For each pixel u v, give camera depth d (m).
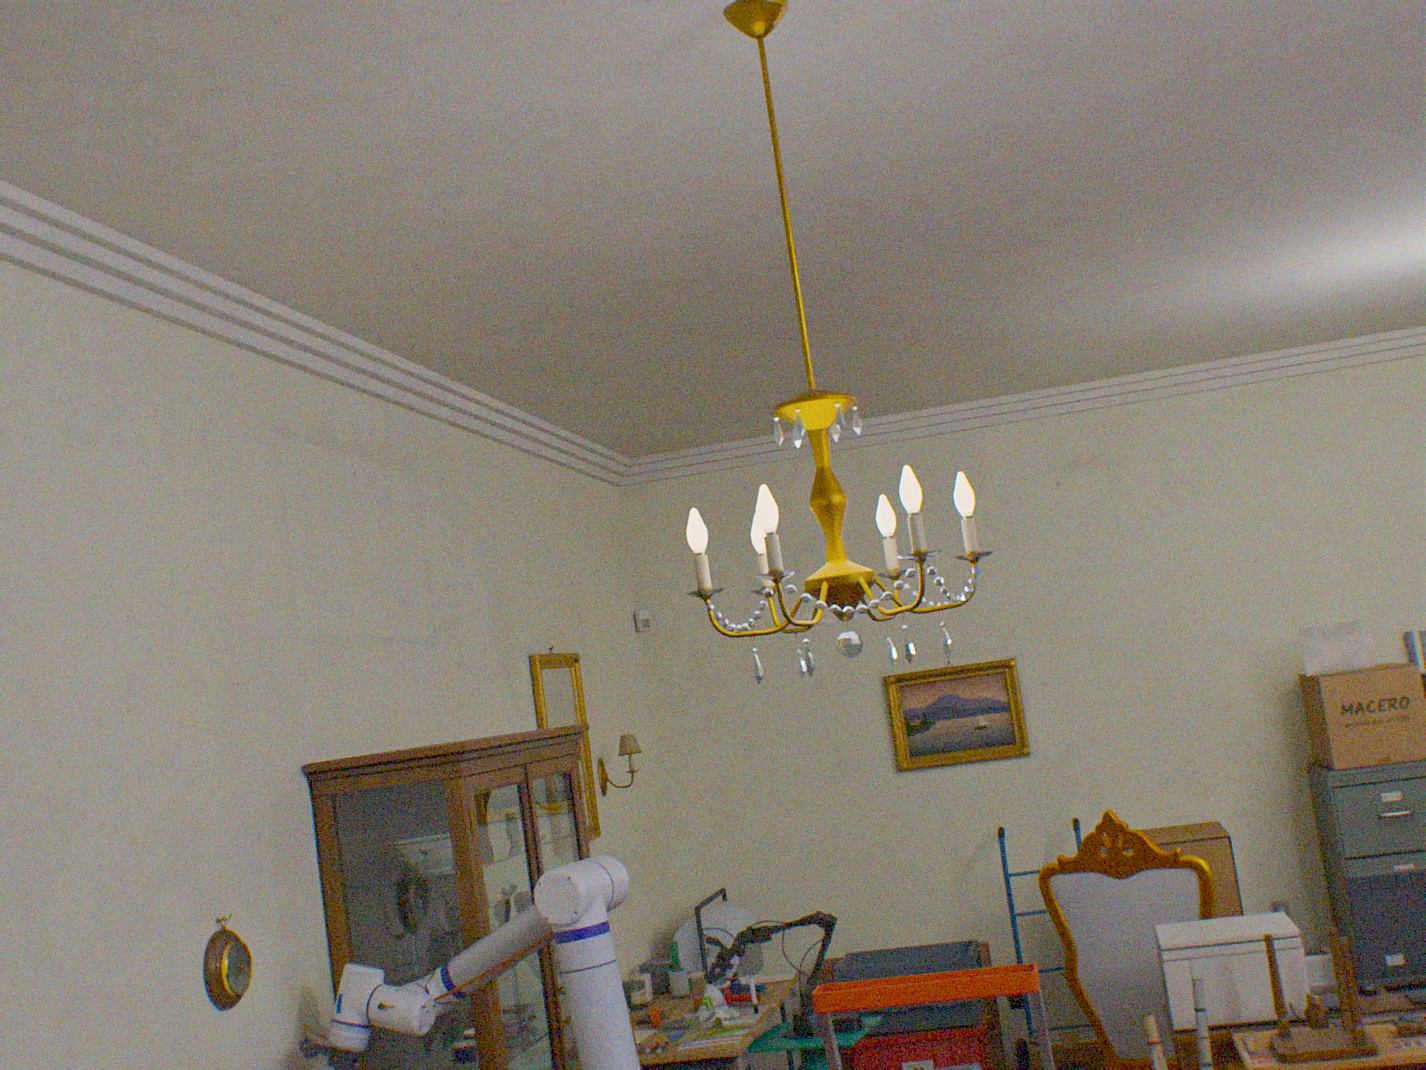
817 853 8.115
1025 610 7.991
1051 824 7.899
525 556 6.759
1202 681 7.803
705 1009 6.386
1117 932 6.427
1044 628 7.967
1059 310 6.157
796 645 8.205
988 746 7.973
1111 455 7.957
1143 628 7.873
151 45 2.870
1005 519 8.039
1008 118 3.883
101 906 3.519
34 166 3.353
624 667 8.008
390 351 5.360
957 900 7.964
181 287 4.135
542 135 3.573
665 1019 6.596
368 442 5.338
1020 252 5.190
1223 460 7.851
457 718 5.727
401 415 5.658
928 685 8.044
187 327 4.269
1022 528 8.020
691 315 5.432
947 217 4.669
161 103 3.125
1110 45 3.500
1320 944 7.620
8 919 3.213
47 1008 3.288
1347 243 5.694
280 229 3.968
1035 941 7.878
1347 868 7.029
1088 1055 7.237
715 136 3.731
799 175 4.100
